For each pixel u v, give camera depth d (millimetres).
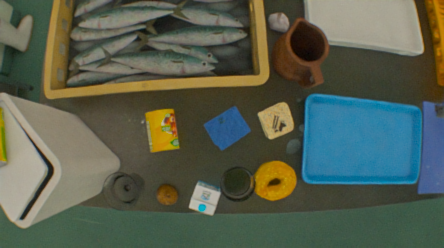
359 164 780
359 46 759
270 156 784
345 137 783
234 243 1614
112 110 789
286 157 784
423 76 791
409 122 784
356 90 790
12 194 411
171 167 783
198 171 783
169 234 1617
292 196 780
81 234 1616
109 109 789
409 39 764
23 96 1649
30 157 415
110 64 750
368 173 779
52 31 692
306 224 1617
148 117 722
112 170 726
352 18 766
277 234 1615
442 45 717
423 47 795
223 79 686
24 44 1604
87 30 763
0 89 1450
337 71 792
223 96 790
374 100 754
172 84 686
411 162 774
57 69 794
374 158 781
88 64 756
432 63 793
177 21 780
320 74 621
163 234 1617
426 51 795
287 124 742
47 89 686
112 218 1620
